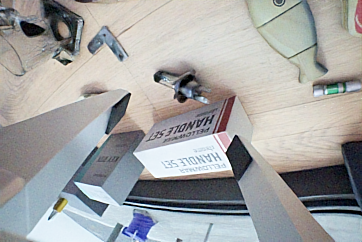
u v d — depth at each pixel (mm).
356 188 181
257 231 70
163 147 269
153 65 279
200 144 238
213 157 245
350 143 224
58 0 252
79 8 250
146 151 291
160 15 223
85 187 330
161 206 435
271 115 259
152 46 258
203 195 381
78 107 70
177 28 228
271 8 161
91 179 319
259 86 239
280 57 204
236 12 190
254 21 178
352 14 136
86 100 79
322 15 157
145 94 322
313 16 160
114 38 266
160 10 219
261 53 211
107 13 243
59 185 51
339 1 147
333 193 235
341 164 258
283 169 315
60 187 52
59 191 52
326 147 251
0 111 707
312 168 291
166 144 267
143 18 233
